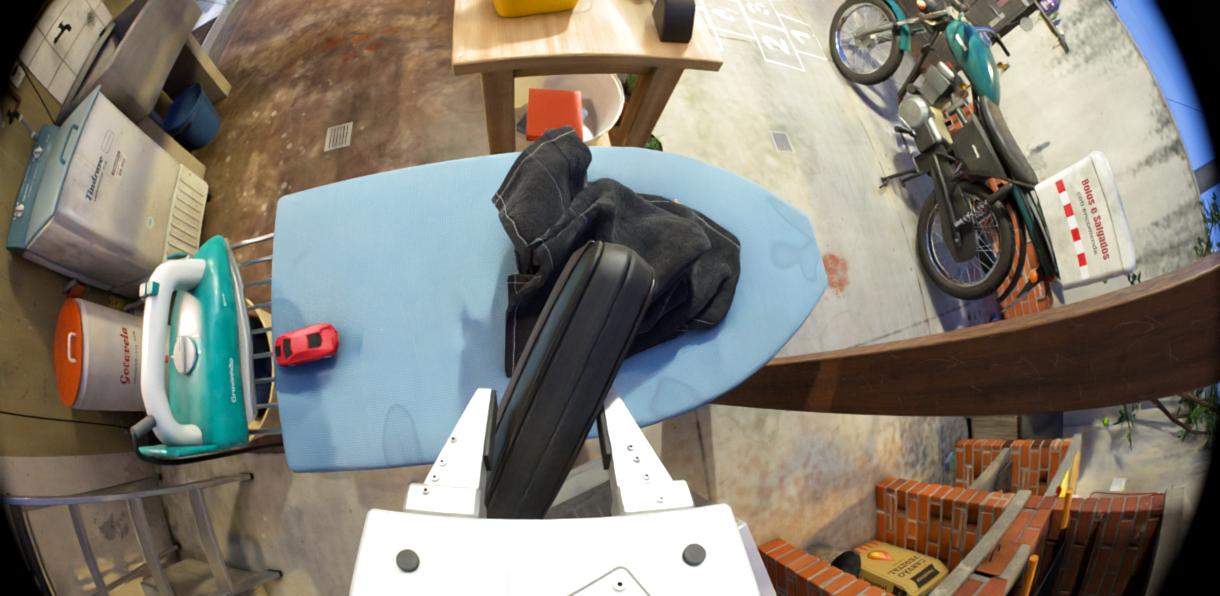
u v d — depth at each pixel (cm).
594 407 13.8
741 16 180.3
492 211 41.3
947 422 151.8
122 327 59.1
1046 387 18.4
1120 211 39.1
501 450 13.5
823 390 53.6
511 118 71.3
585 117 121.1
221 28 121.6
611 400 14.8
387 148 127.6
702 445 126.6
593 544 8.5
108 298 67.9
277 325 34.2
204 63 90.9
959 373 29.6
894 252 163.3
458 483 10.9
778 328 44.9
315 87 126.9
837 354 52.9
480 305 39.0
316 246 36.8
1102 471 62.9
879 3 135.5
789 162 159.5
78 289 40.8
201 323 26.8
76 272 43.7
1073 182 59.4
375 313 36.8
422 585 6.9
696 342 42.5
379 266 37.8
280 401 32.7
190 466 86.2
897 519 119.7
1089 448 87.9
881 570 102.1
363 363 35.6
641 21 56.8
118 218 51.8
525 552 8.1
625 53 54.3
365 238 38.1
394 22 140.1
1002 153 95.4
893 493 124.6
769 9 189.1
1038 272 92.5
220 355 27.6
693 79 159.5
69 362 32.9
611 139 144.2
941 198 139.7
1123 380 9.2
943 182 134.6
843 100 181.1
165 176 74.5
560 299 15.2
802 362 58.4
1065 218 66.9
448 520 8.5
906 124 144.3
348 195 38.6
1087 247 58.1
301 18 132.5
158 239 73.8
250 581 73.3
